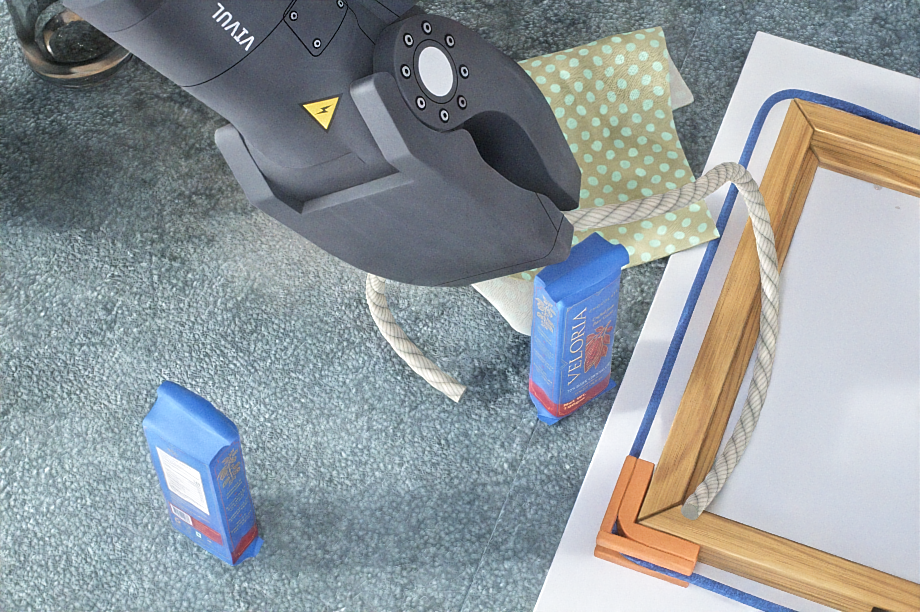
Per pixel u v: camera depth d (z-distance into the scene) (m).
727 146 0.960
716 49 0.998
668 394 0.891
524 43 1.000
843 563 0.827
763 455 0.875
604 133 0.962
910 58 0.996
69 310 0.920
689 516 0.832
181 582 0.850
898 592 0.821
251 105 0.675
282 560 0.856
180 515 0.834
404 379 0.901
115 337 0.912
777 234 0.924
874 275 0.923
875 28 1.005
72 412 0.892
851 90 0.978
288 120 0.681
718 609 0.838
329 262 0.933
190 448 0.761
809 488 0.867
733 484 0.868
